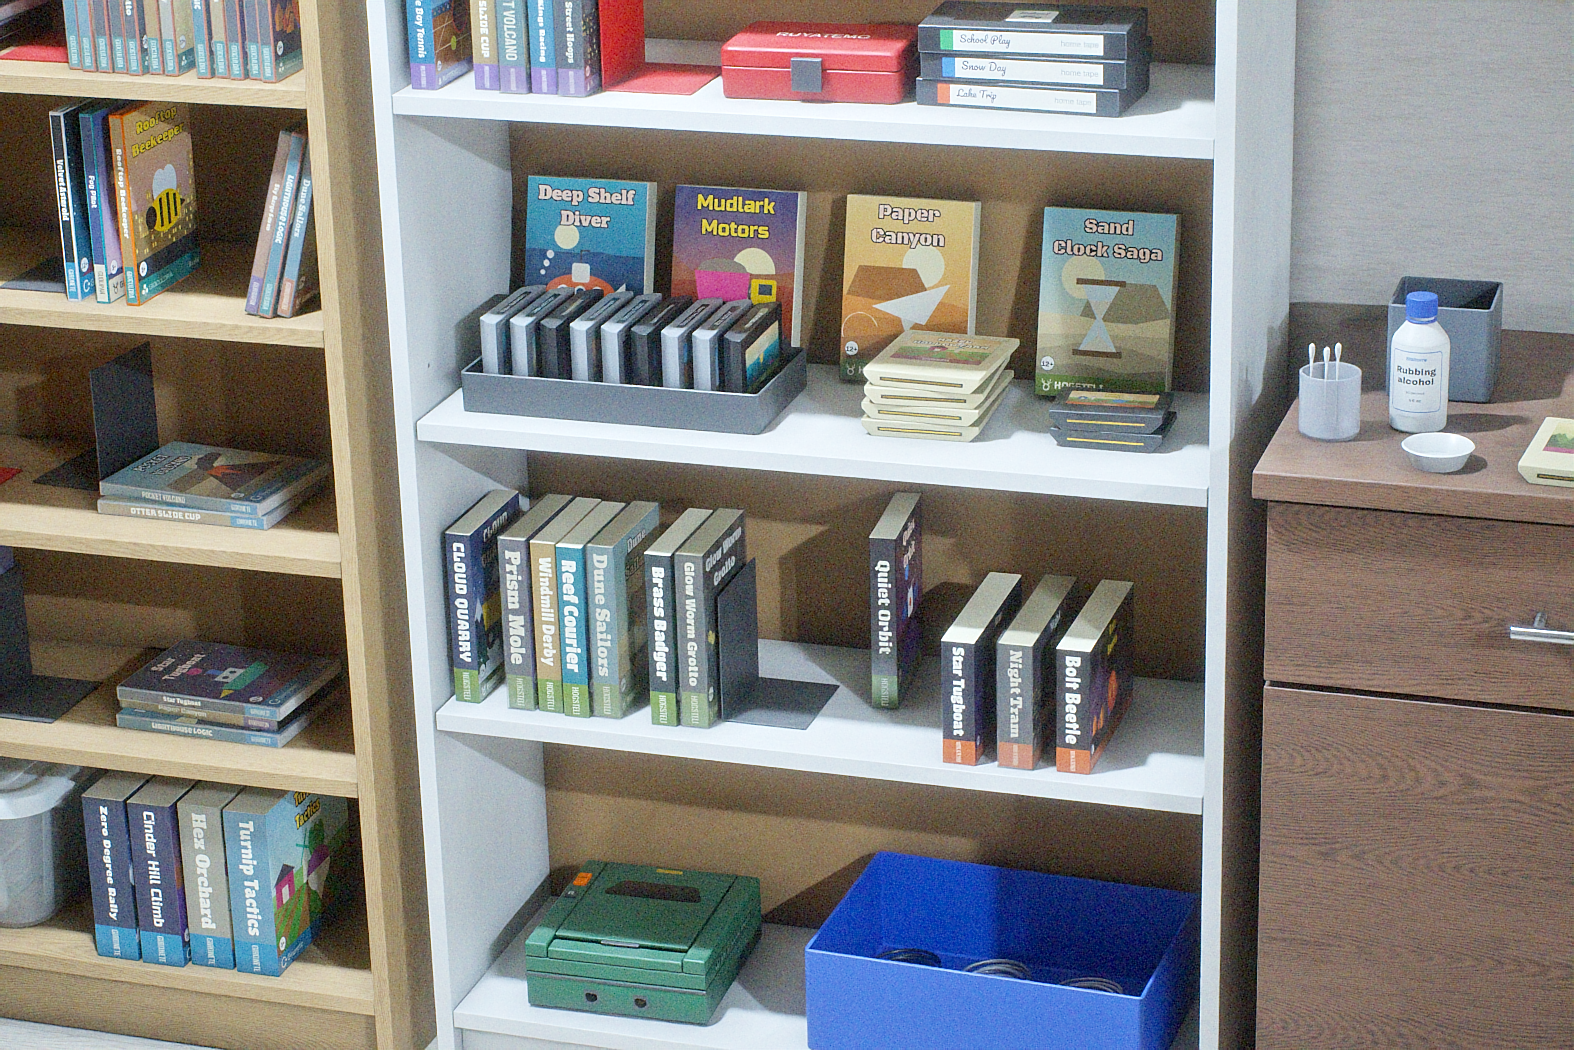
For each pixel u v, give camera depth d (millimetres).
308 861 3691
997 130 3067
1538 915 2995
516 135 3510
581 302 3397
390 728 3527
